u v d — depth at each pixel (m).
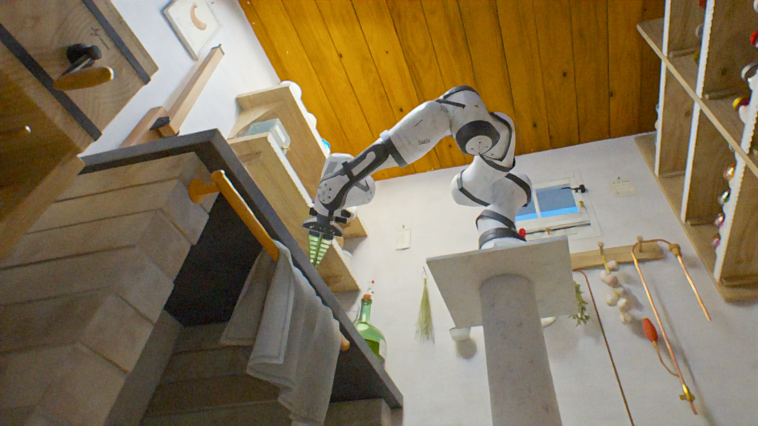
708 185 1.758
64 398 0.563
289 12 1.984
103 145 1.163
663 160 2.049
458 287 1.146
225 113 1.717
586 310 1.683
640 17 1.976
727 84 1.473
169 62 1.466
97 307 0.621
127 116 1.256
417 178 2.554
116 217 0.780
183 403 1.117
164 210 0.769
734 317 1.597
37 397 0.538
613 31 2.019
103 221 0.772
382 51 2.098
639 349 1.592
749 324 1.570
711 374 1.486
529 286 1.101
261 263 0.965
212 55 1.594
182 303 1.223
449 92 1.234
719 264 1.619
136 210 0.776
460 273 1.109
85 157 0.938
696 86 1.549
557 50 2.081
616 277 1.728
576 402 1.517
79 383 0.583
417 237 2.230
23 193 0.623
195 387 1.141
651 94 2.223
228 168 0.909
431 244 2.176
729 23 1.343
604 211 2.068
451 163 2.523
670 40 1.681
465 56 2.108
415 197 2.445
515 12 1.971
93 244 0.731
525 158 2.459
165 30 1.477
